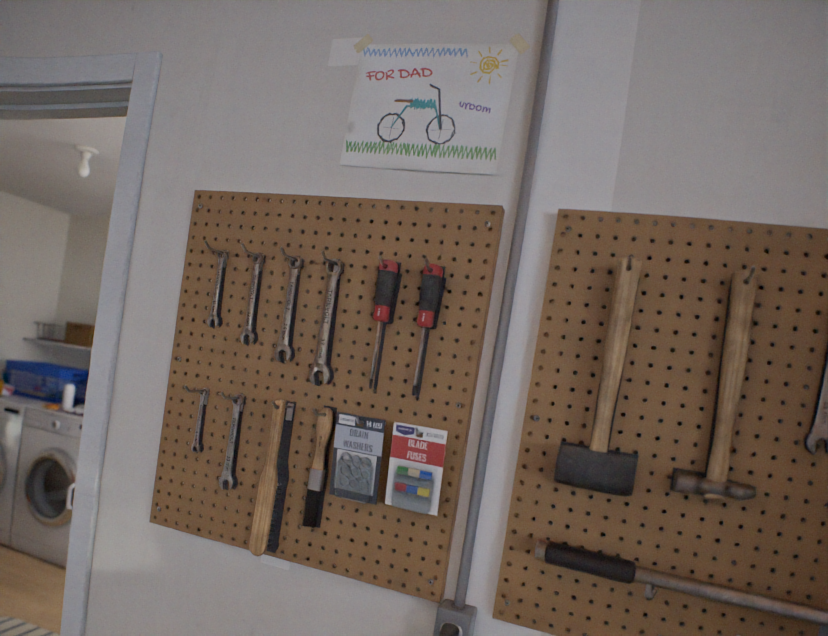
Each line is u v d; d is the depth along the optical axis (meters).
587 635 0.904
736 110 0.856
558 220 0.915
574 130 0.932
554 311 0.916
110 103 1.315
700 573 0.848
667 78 0.887
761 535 0.823
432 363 0.979
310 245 1.053
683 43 0.879
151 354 1.195
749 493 0.801
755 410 0.827
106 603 1.231
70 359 4.862
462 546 0.987
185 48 1.176
